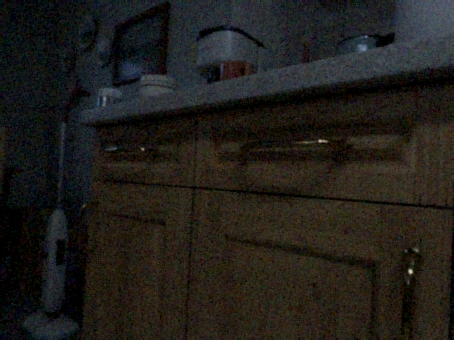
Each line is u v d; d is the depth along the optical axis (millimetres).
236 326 482
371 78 340
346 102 388
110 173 732
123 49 1797
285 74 408
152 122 639
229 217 498
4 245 1916
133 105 628
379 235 357
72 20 2264
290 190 432
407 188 341
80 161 2085
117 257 699
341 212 385
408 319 296
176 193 581
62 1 2392
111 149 653
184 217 565
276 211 444
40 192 2389
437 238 321
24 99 2282
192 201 556
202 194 539
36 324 1334
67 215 2169
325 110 405
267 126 461
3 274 1901
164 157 616
